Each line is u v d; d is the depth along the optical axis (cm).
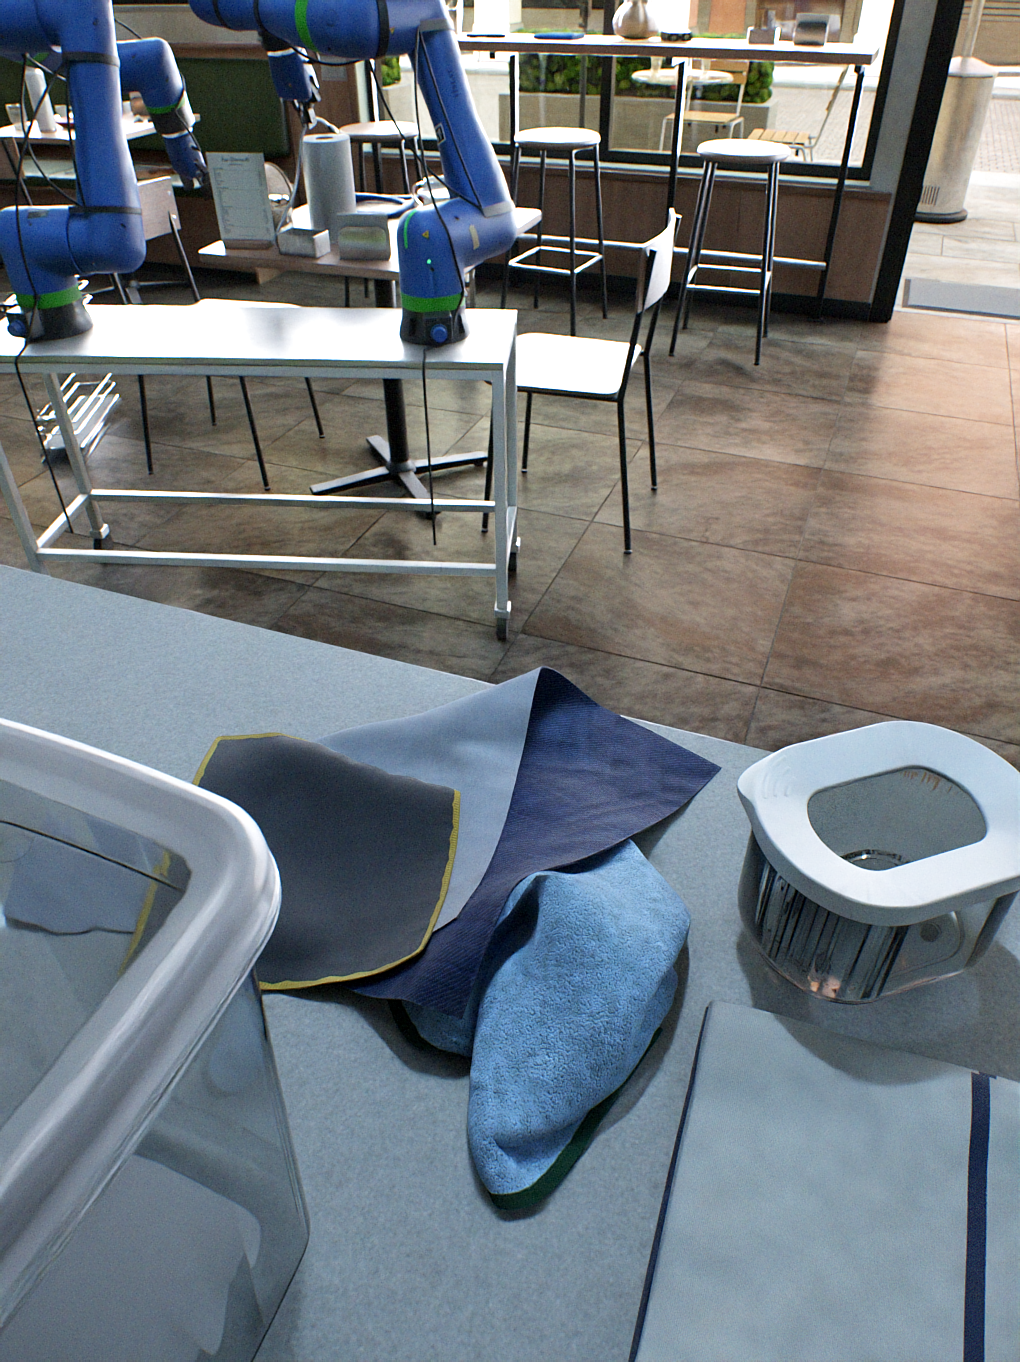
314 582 251.8
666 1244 33.0
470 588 248.7
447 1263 33.2
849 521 275.4
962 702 210.8
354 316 210.5
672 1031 40.3
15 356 194.4
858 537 268.1
